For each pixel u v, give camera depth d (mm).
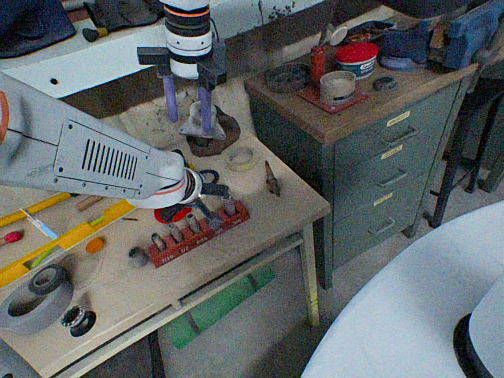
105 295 669
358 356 193
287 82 965
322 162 844
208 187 550
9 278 740
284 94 940
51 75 581
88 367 708
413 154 1045
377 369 187
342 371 189
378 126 869
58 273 656
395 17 1216
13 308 653
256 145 982
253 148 932
